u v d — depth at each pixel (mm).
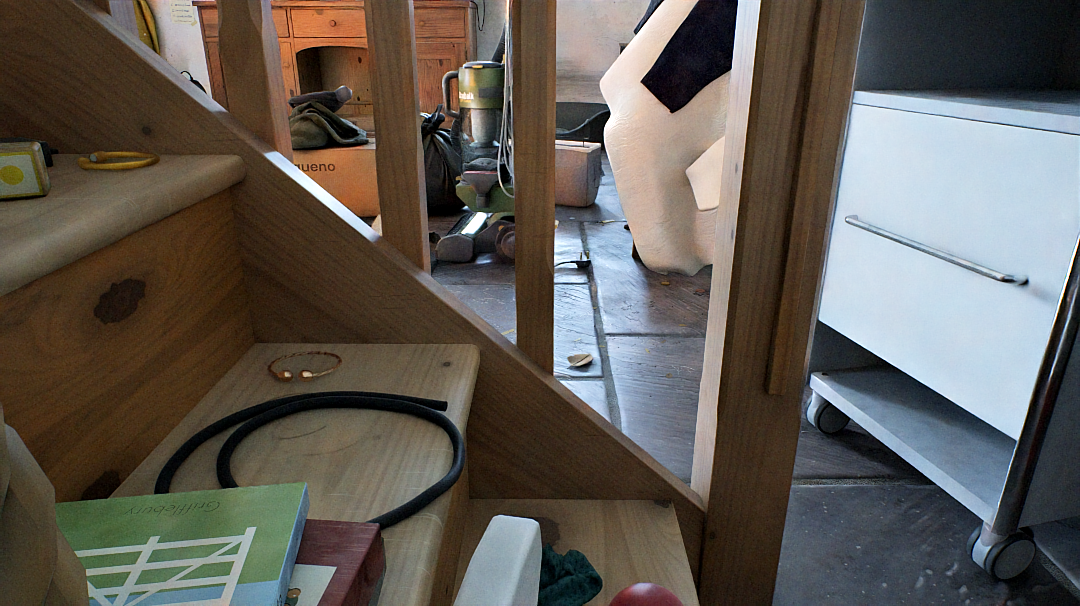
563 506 773
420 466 514
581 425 749
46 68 618
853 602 899
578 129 4180
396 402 583
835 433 1279
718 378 733
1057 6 1112
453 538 654
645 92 1956
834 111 620
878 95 1026
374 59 645
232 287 664
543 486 779
